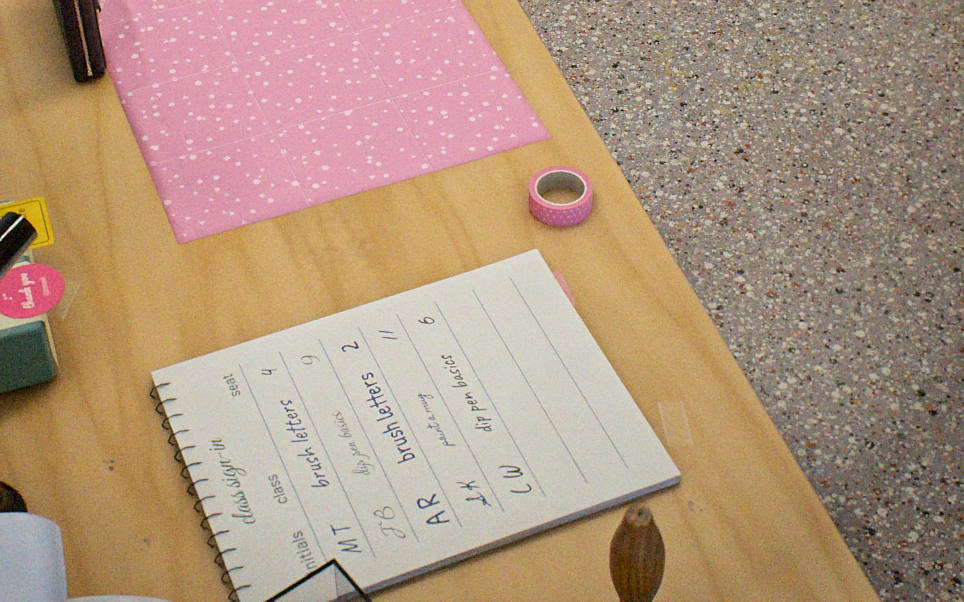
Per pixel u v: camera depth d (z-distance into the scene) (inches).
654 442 43.59
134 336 47.22
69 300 48.25
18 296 45.54
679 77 109.65
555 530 42.24
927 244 98.64
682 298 47.41
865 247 98.66
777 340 94.05
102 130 53.21
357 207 50.40
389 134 52.55
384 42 55.60
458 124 52.75
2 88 54.80
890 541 84.74
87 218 50.52
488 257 48.79
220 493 43.00
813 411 90.55
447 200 50.46
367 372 45.57
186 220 50.29
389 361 45.80
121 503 43.31
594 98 108.57
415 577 41.41
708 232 99.98
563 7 115.11
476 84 54.02
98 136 53.02
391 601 41.01
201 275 48.73
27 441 44.81
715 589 40.90
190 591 41.42
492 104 53.33
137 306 47.99
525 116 52.88
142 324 47.51
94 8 53.57
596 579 41.22
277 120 53.18
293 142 52.46
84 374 46.33
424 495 42.72
